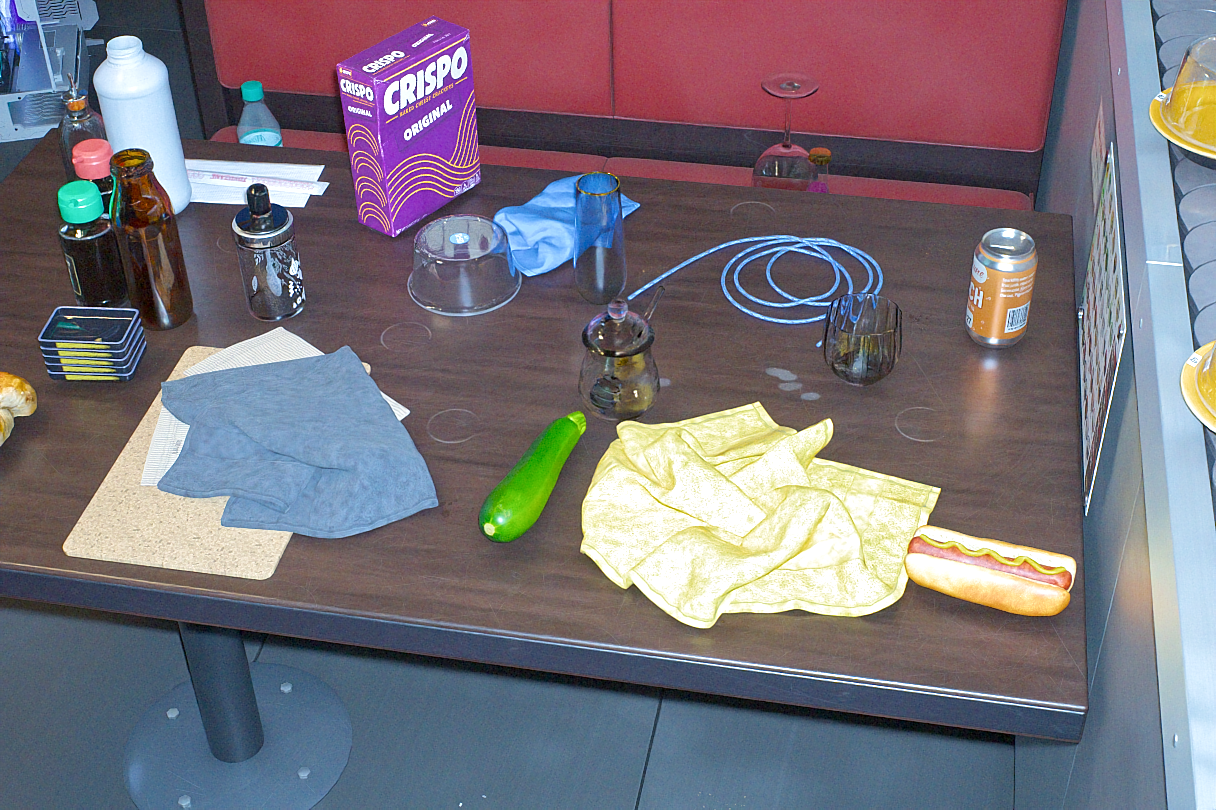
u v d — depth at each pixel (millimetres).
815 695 1486
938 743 2352
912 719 1483
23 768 2348
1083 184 2100
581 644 1508
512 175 2140
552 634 1514
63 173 2167
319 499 1646
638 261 1981
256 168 2165
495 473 1688
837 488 1646
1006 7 2416
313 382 1785
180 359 1840
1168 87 1646
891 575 1556
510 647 1526
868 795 2285
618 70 2604
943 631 1507
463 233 1924
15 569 1599
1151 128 1575
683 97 2609
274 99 2827
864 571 1522
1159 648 1142
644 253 1994
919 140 2587
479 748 2362
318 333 1881
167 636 2542
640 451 1642
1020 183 2650
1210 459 1224
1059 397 1766
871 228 2027
